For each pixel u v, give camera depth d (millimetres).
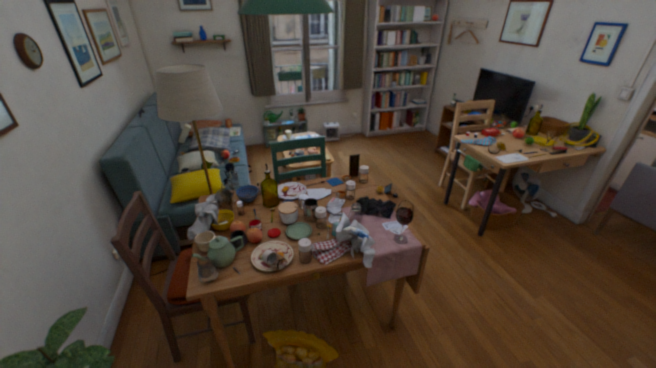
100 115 2211
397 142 4471
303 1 1042
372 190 1951
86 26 2207
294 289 2200
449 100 4294
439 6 4057
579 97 2643
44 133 1565
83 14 2183
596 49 2454
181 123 4026
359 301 2108
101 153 2137
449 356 1778
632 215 2400
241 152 3185
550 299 2111
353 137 4647
